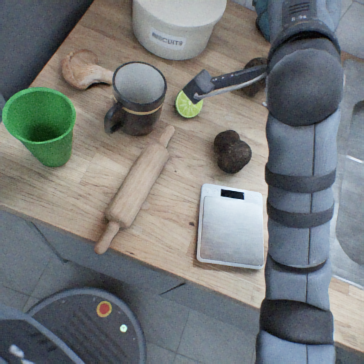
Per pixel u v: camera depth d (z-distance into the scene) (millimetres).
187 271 461
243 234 482
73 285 1252
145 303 1282
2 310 251
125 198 440
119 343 1013
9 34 460
